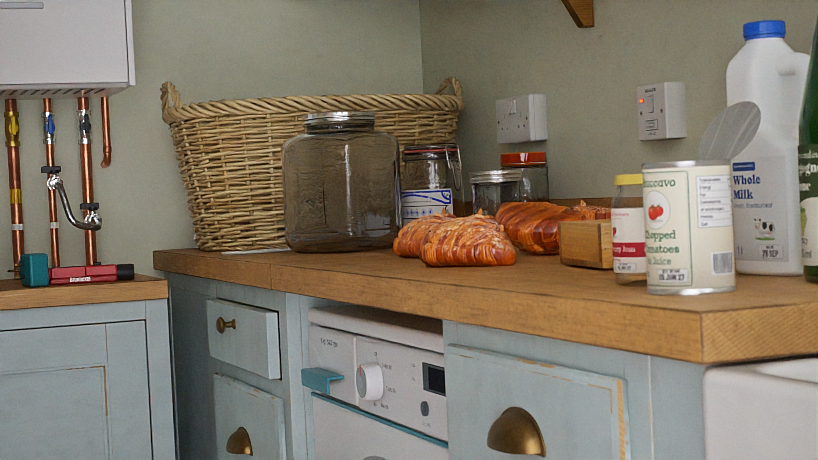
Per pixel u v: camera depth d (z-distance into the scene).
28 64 2.545
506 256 1.721
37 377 2.484
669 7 2.185
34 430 2.482
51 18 2.559
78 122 2.823
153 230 2.928
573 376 1.233
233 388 2.372
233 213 2.626
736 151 1.198
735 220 1.377
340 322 1.963
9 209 2.825
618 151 2.355
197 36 2.959
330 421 2.037
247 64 2.998
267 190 2.605
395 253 2.040
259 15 3.007
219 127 2.599
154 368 2.547
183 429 2.853
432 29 3.074
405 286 1.573
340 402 1.988
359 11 3.088
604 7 2.373
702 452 1.069
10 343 2.457
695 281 1.161
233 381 2.385
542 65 2.596
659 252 1.174
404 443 1.759
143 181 2.920
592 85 2.425
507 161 2.488
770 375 0.988
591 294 1.221
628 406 1.167
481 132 2.864
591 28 2.418
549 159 2.590
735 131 1.214
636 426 1.159
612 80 2.361
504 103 2.676
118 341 2.524
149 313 2.544
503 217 1.962
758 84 1.346
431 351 1.677
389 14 3.113
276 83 3.021
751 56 1.353
